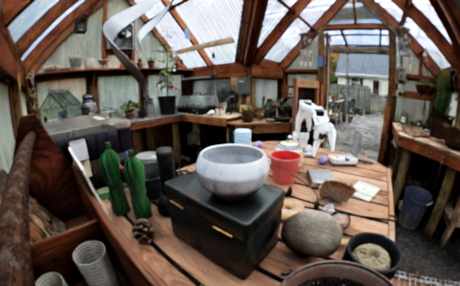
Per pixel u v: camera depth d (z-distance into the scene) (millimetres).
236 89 2521
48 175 359
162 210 478
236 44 2272
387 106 2043
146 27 248
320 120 667
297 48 2774
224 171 282
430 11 991
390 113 2032
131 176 430
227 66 2566
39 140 336
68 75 1735
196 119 2424
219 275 313
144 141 2793
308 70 2702
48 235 261
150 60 2446
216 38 2317
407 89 1938
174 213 392
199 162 313
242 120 2220
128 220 456
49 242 206
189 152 3403
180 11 2139
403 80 1857
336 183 495
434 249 958
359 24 2087
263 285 289
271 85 2894
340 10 2240
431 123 1357
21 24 587
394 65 1938
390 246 246
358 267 210
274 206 326
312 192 596
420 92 1577
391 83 2015
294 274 217
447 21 756
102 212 250
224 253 313
